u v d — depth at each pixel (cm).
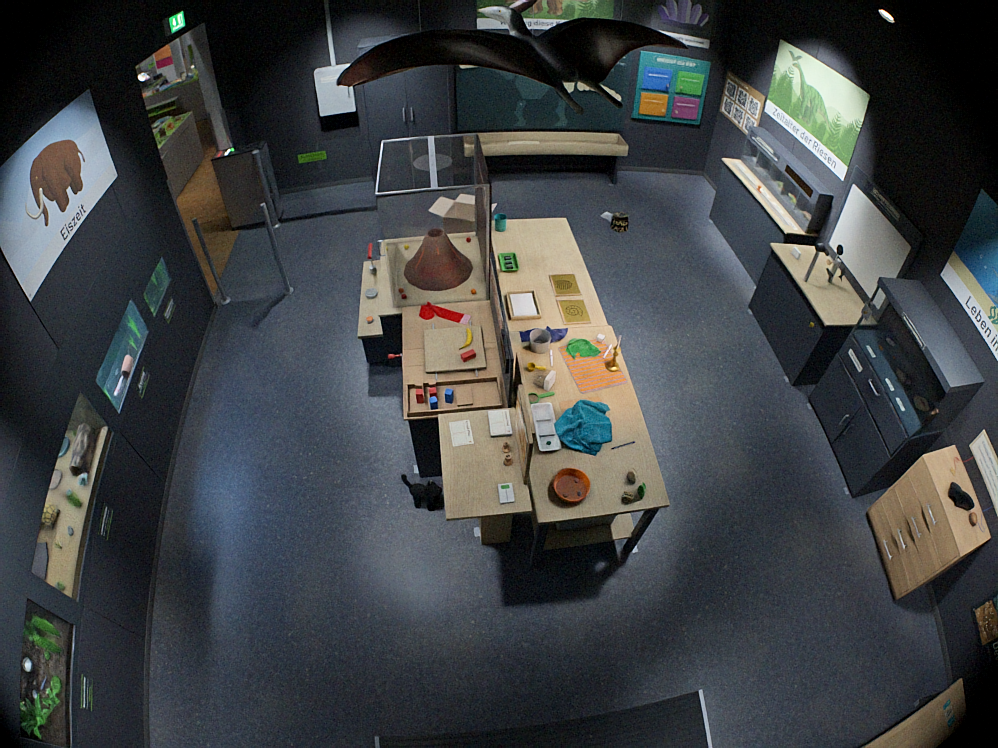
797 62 358.0
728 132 531.7
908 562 264.5
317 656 280.4
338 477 356.4
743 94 473.2
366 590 307.9
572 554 322.3
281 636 286.6
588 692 267.9
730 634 282.8
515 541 328.5
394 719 258.7
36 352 198.9
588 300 362.2
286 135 528.1
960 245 230.5
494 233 410.5
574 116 549.6
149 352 331.7
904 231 288.5
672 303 461.8
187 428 380.4
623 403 302.1
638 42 215.3
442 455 264.0
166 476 344.0
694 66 489.3
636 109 541.6
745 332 441.2
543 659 281.6
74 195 221.7
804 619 282.3
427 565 318.8
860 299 362.0
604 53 208.3
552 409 296.1
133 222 300.2
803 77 358.6
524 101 530.7
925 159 242.9
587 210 553.3
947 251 246.6
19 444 180.7
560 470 276.1
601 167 611.3
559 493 267.5
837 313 348.9
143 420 317.9
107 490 261.9
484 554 323.3
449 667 279.3
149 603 285.3
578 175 603.7
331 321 448.5
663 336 436.0
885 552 292.9
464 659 282.3
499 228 408.6
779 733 236.5
